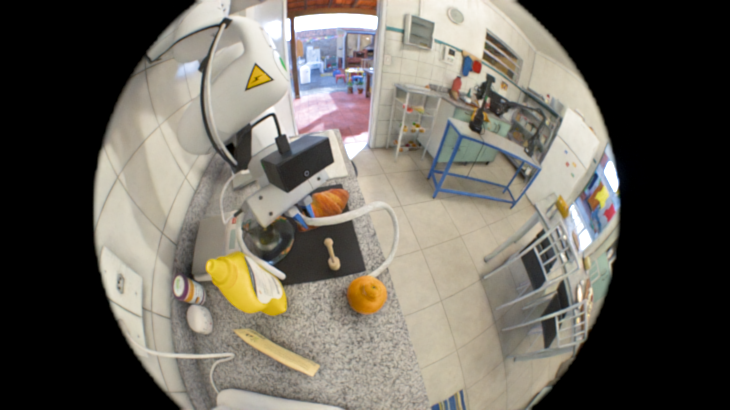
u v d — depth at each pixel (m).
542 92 0.985
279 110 1.051
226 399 0.090
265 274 0.256
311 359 0.223
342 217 0.255
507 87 1.386
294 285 0.313
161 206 0.214
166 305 0.152
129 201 0.095
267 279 0.250
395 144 1.966
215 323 0.228
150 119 0.120
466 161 1.985
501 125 1.460
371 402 0.165
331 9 1.746
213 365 0.153
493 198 1.514
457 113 1.305
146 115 0.099
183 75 0.181
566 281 0.340
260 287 0.207
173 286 0.188
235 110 0.107
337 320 0.277
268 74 0.097
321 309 0.288
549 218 0.573
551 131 1.190
